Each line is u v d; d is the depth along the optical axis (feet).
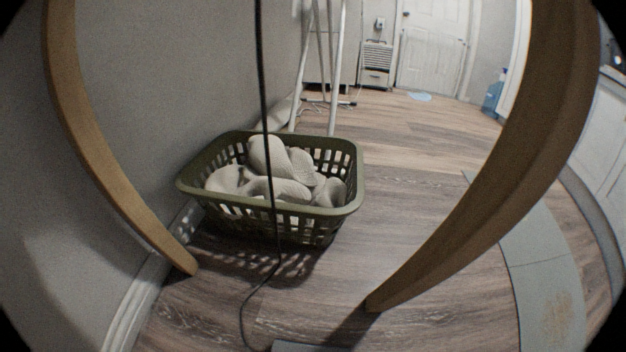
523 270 1.036
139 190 1.020
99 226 0.705
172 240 1.035
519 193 0.258
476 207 0.374
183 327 0.886
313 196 1.681
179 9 0.887
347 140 1.642
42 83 0.263
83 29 0.343
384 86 5.640
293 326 0.998
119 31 0.563
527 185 0.242
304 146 1.775
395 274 0.793
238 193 1.384
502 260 1.211
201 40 1.259
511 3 2.526
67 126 0.373
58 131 0.431
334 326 0.996
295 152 1.743
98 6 0.335
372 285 1.235
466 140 3.197
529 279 0.933
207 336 0.870
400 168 2.396
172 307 0.994
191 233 1.552
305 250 1.496
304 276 1.311
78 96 0.381
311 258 1.437
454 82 5.674
